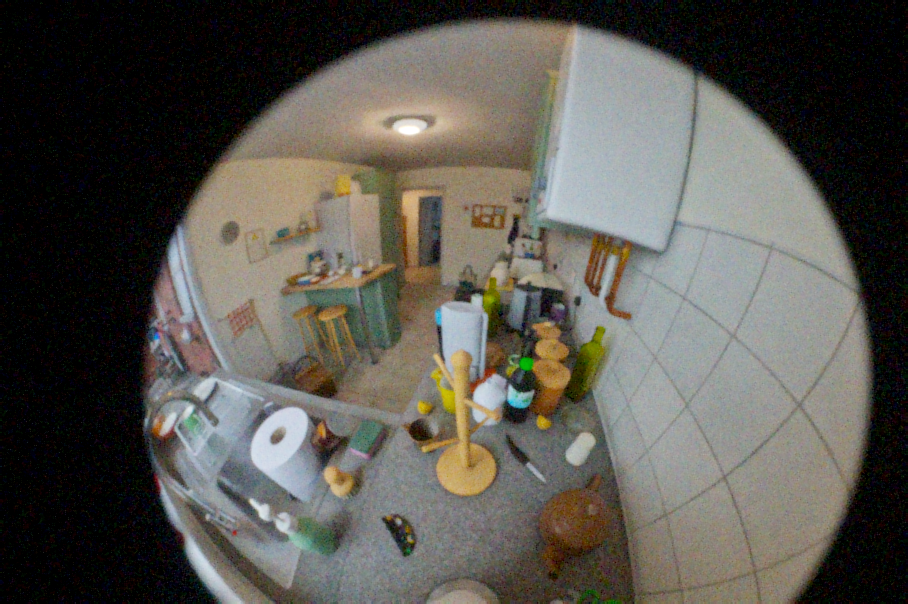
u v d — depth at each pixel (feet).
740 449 0.624
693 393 1.007
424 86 1.642
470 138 4.831
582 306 3.239
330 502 1.187
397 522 1.205
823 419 0.237
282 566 0.673
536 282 3.859
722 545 0.533
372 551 1.022
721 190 0.599
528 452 1.820
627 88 0.456
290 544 0.824
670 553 0.830
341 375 6.316
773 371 0.496
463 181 9.501
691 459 0.931
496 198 10.192
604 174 0.955
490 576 1.048
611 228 1.196
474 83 1.741
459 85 1.775
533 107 2.632
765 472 0.459
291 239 4.614
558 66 1.094
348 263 6.435
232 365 3.426
